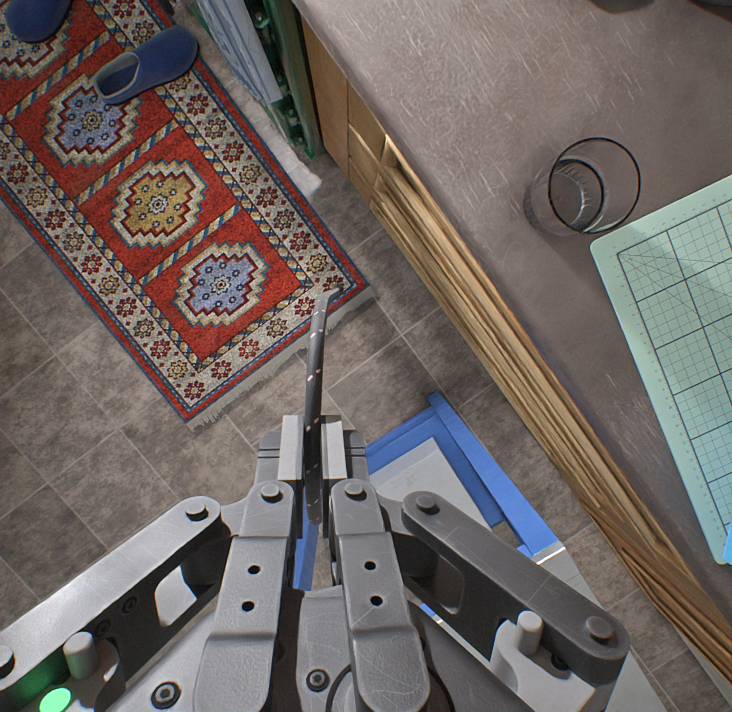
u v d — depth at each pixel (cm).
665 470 53.2
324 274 139.0
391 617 10.2
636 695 61.1
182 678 9.6
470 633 12.8
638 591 155.7
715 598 57.7
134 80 124.9
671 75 47.4
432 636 10.5
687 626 110.5
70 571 150.8
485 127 47.8
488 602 12.0
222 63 131.0
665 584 94.8
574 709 10.0
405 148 49.0
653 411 52.2
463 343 143.2
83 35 128.8
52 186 134.1
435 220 73.3
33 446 144.9
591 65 47.2
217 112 132.3
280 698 9.2
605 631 10.5
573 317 50.6
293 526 14.3
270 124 133.5
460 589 13.8
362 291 139.9
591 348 51.1
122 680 10.7
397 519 14.0
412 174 63.2
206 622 10.6
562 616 10.9
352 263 138.7
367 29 46.3
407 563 14.0
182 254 137.4
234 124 132.8
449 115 47.6
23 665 9.6
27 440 144.6
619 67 47.2
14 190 134.0
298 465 15.3
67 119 131.7
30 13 122.9
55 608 10.6
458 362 143.9
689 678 160.5
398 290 140.6
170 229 136.4
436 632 10.6
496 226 49.2
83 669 10.0
